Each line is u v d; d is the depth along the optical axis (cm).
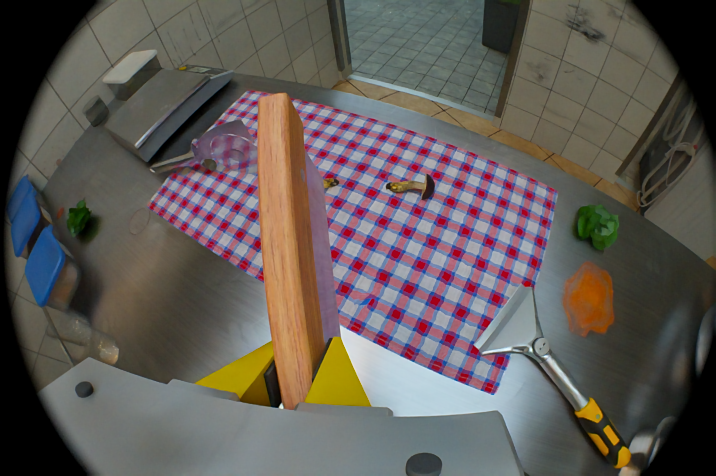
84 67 55.7
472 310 36.7
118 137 52.3
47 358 69.6
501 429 5.0
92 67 58.5
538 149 161.0
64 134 60.0
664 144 116.3
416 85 189.9
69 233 48.3
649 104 94.5
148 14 65.9
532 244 39.8
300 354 10.8
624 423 26.9
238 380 9.4
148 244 44.7
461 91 185.5
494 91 185.1
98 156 58.3
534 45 112.6
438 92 186.0
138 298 40.5
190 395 6.1
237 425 5.4
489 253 39.7
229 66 113.5
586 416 26.7
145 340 37.5
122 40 63.2
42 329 67.1
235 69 117.4
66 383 5.2
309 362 10.9
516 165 46.0
